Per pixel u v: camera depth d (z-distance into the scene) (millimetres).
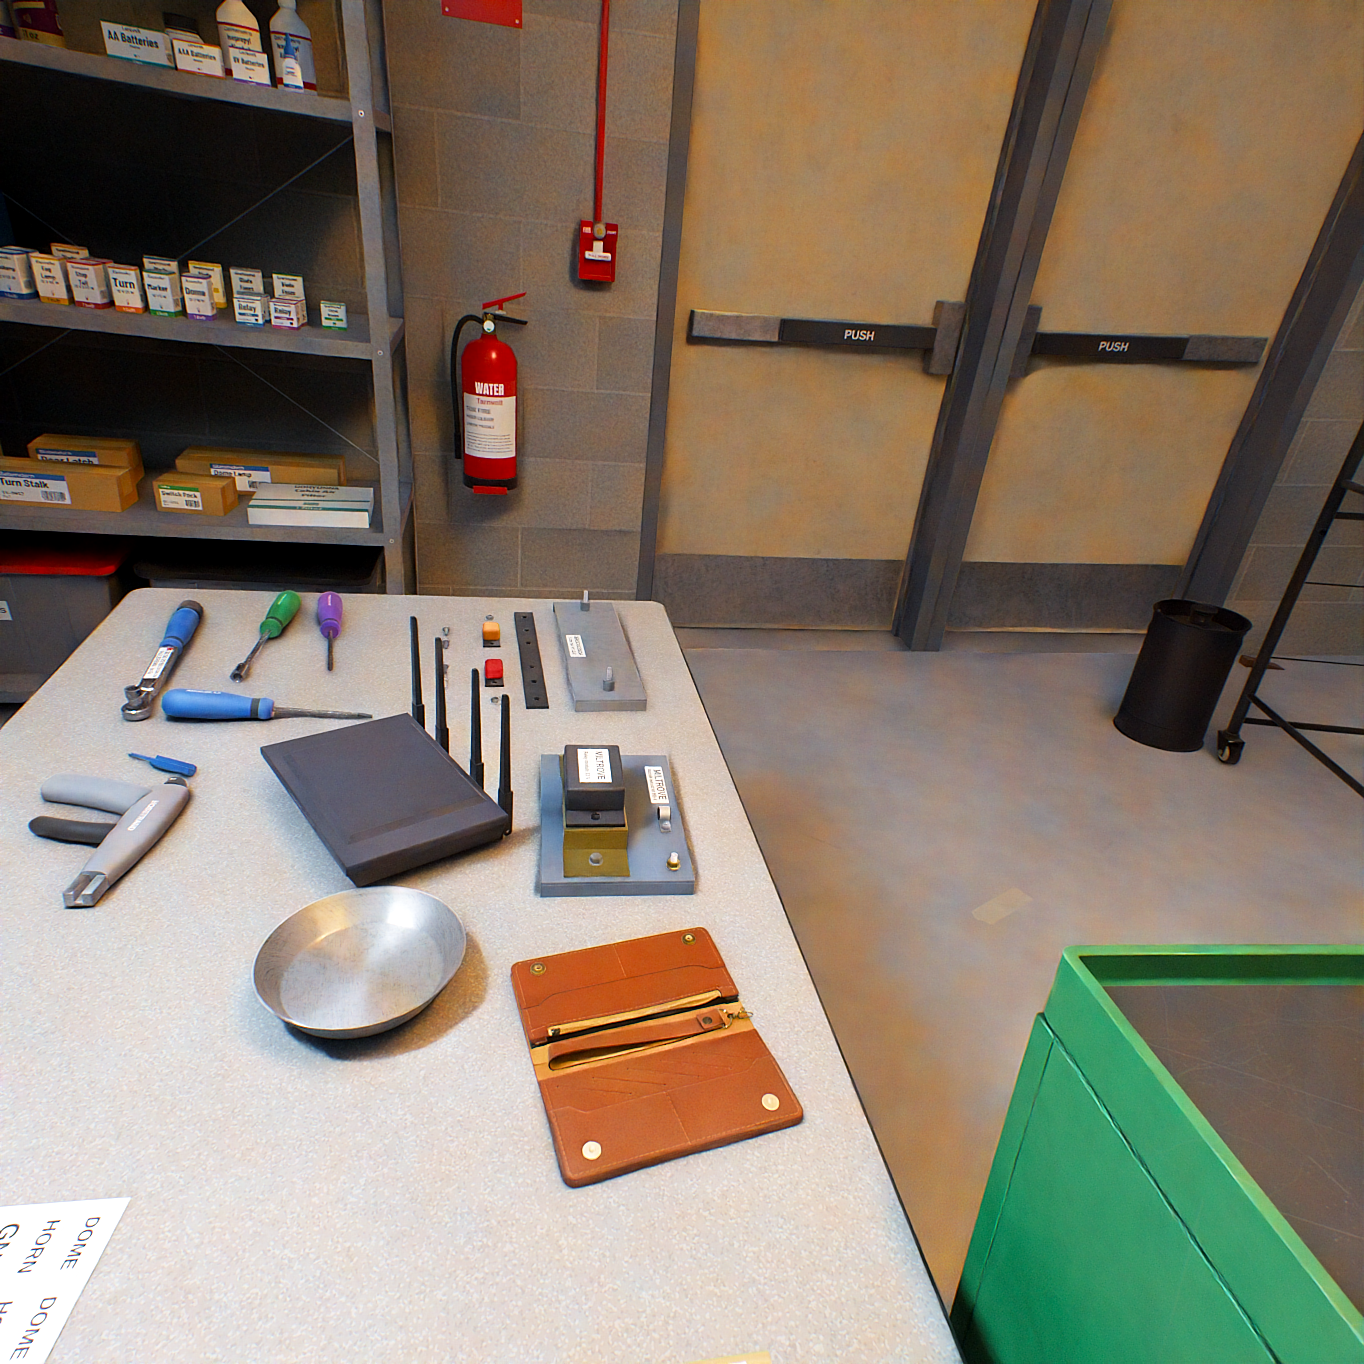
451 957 763
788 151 2694
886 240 2836
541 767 1028
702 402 2955
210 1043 705
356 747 971
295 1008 721
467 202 2488
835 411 3036
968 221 2852
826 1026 762
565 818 904
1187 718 2769
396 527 2322
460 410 2706
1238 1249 438
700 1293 578
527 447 2780
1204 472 3343
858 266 2855
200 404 2605
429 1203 611
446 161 2445
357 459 2724
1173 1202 474
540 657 1302
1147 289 3029
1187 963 566
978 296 2900
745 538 3180
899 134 2723
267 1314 555
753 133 2661
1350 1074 524
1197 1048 525
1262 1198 430
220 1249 583
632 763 1051
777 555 3226
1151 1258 491
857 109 2679
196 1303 559
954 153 2767
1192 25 2738
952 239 2866
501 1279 576
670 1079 696
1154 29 2725
